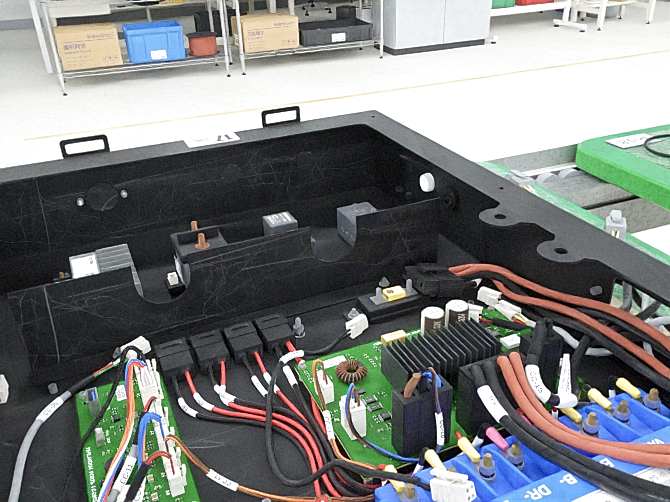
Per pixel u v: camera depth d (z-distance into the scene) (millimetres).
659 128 983
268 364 498
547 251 442
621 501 309
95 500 375
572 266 508
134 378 471
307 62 5195
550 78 4477
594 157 893
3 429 445
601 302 467
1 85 4776
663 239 2349
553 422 367
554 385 444
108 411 440
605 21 6370
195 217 729
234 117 3893
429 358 438
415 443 392
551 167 954
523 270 567
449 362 434
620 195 917
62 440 434
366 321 531
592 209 908
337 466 366
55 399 463
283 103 4138
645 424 388
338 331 534
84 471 394
